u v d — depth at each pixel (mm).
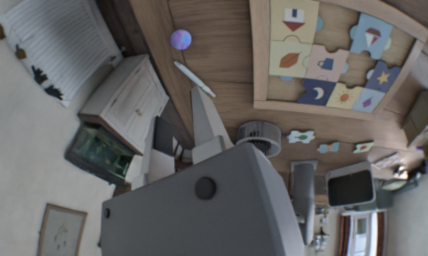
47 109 572
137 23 852
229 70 279
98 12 723
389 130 258
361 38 130
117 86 894
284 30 174
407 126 195
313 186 492
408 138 192
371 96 202
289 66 225
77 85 706
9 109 296
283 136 432
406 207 997
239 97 339
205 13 188
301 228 416
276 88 282
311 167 529
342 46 161
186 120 477
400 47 98
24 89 379
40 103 513
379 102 202
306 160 533
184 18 199
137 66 1019
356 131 317
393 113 211
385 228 1288
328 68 200
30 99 435
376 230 1327
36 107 487
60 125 689
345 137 354
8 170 285
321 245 1521
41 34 341
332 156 466
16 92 327
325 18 138
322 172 617
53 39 430
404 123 204
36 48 344
